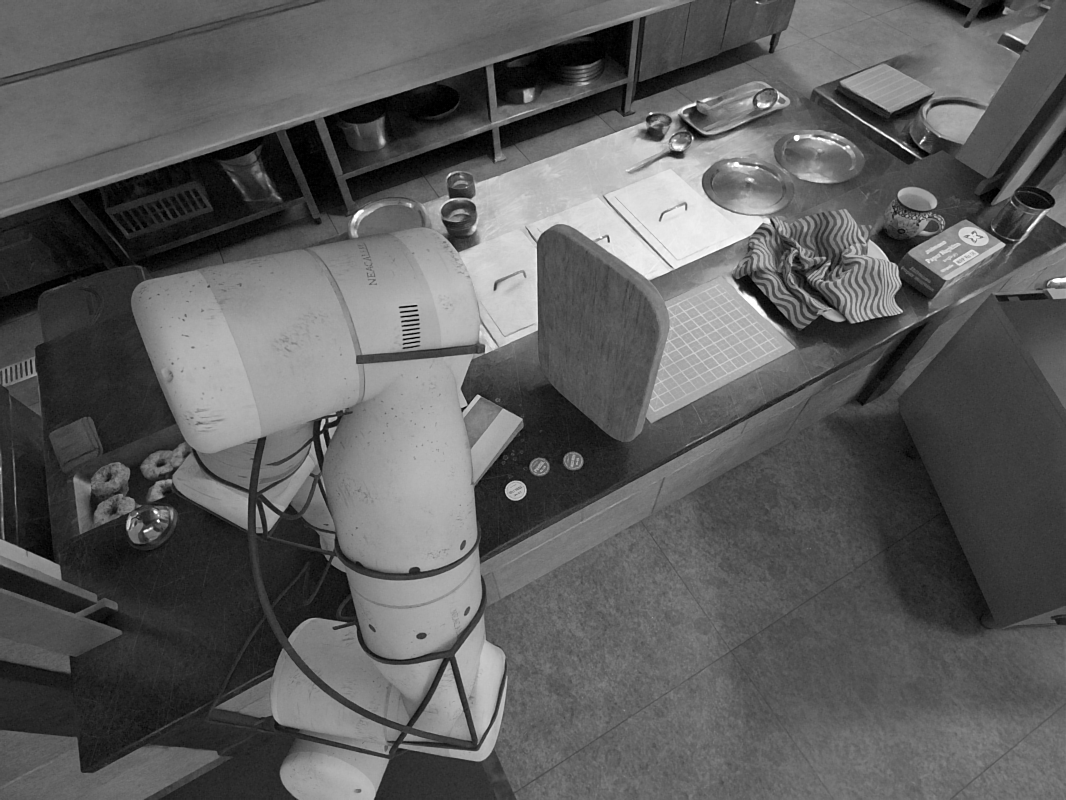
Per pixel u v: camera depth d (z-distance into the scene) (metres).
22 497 1.333
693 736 1.727
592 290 0.860
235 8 0.415
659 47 3.280
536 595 1.964
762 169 1.773
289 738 1.752
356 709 0.448
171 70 0.436
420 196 3.123
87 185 0.433
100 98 0.428
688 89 3.607
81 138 0.440
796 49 3.827
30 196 0.426
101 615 0.943
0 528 1.228
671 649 1.859
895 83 2.004
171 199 2.796
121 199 2.861
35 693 0.939
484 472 1.064
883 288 1.215
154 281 0.300
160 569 0.995
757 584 1.962
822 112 1.921
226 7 0.412
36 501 1.375
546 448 1.100
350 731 0.535
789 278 1.239
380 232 1.574
